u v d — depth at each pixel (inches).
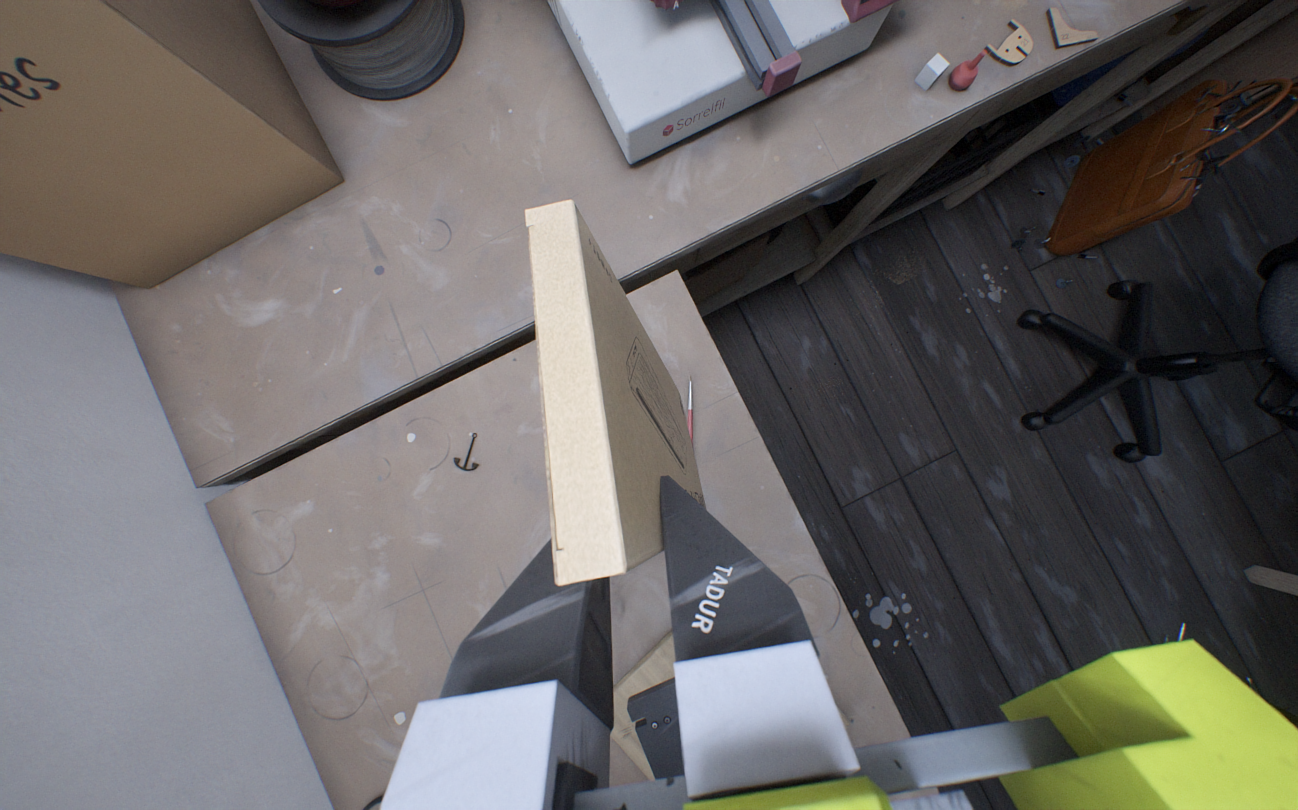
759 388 47.44
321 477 15.99
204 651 14.04
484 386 16.09
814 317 47.75
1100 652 45.56
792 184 16.34
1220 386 46.84
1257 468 46.36
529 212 3.86
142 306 16.41
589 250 3.99
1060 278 47.54
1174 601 45.74
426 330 16.23
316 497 15.95
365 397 16.12
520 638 2.70
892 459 46.96
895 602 46.08
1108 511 46.31
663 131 14.94
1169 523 46.22
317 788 15.27
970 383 47.18
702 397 15.97
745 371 47.57
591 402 3.04
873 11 14.02
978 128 38.61
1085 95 31.94
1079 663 45.52
